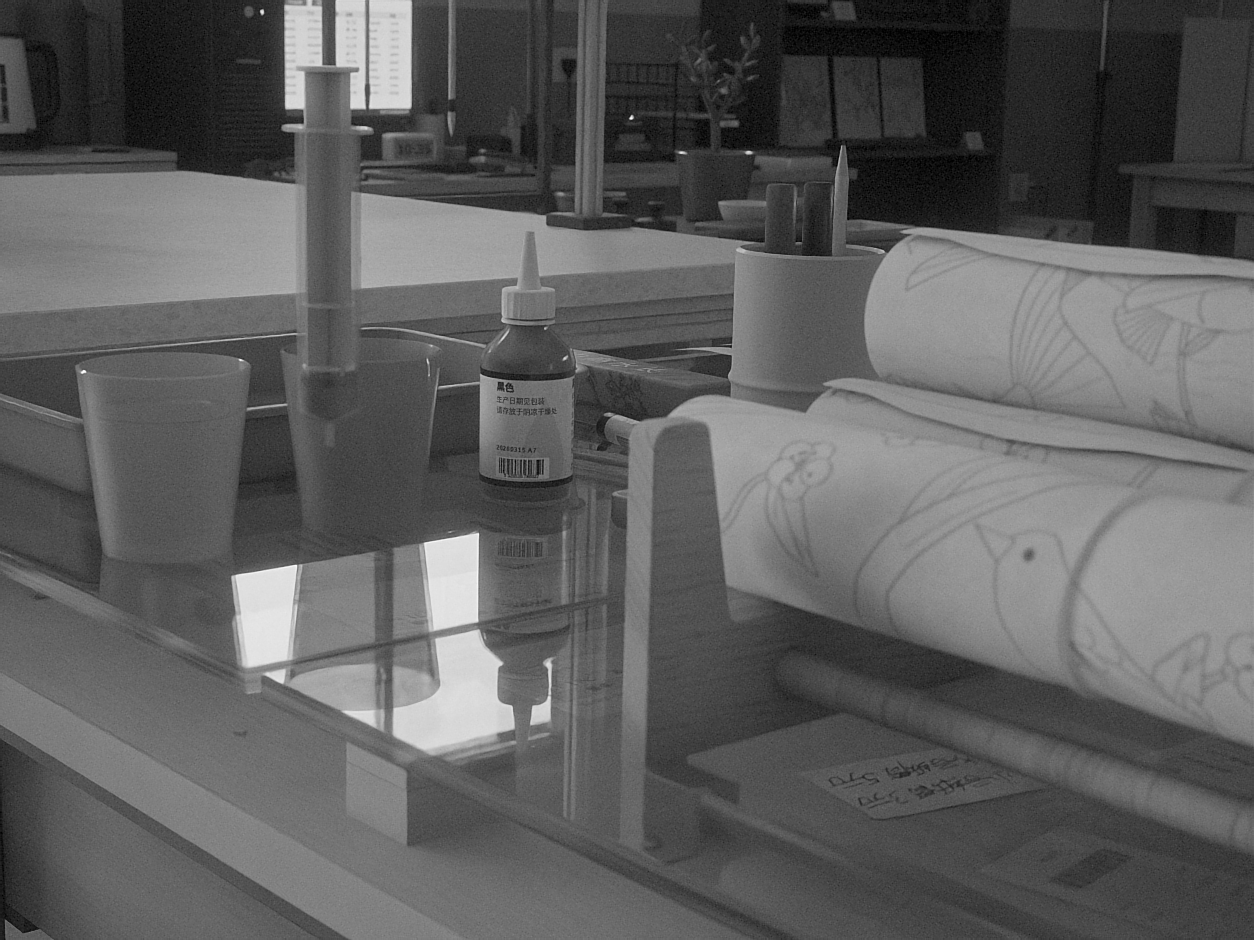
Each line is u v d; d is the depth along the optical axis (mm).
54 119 4117
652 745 625
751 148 5292
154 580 824
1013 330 674
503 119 5028
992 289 684
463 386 1061
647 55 5290
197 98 4025
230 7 3978
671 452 609
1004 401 692
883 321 716
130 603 790
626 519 922
